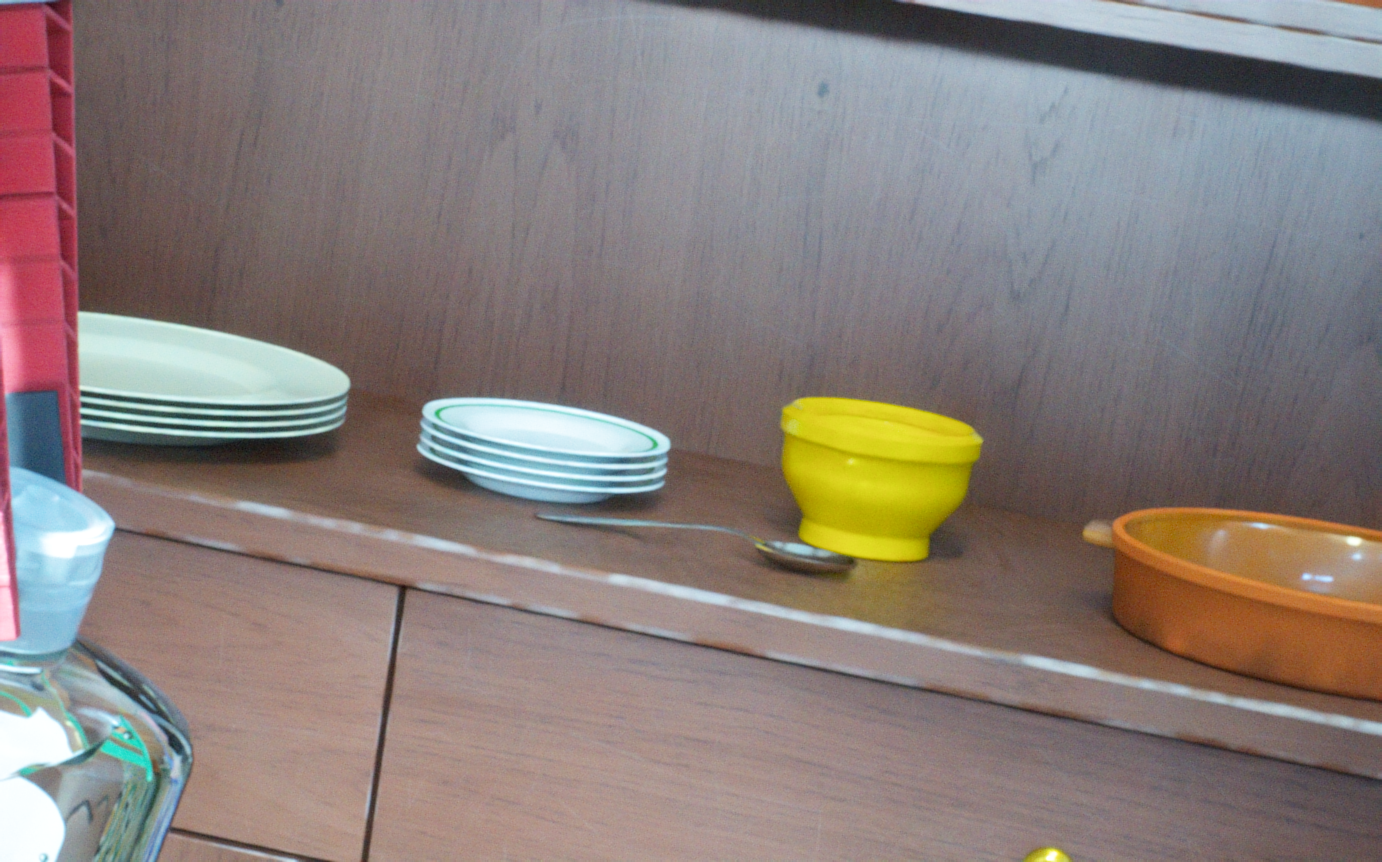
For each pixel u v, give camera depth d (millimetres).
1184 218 2487
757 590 2151
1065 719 2107
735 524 2338
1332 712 2060
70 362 616
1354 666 2096
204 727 2223
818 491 2279
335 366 2631
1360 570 2330
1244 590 2103
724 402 2571
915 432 2359
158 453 2284
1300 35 2255
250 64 2618
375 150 2605
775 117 2540
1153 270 2496
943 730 2123
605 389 2589
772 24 2533
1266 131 2468
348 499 2232
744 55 2540
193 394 2355
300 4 2605
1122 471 2516
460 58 2584
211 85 2626
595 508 2320
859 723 2134
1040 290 2514
